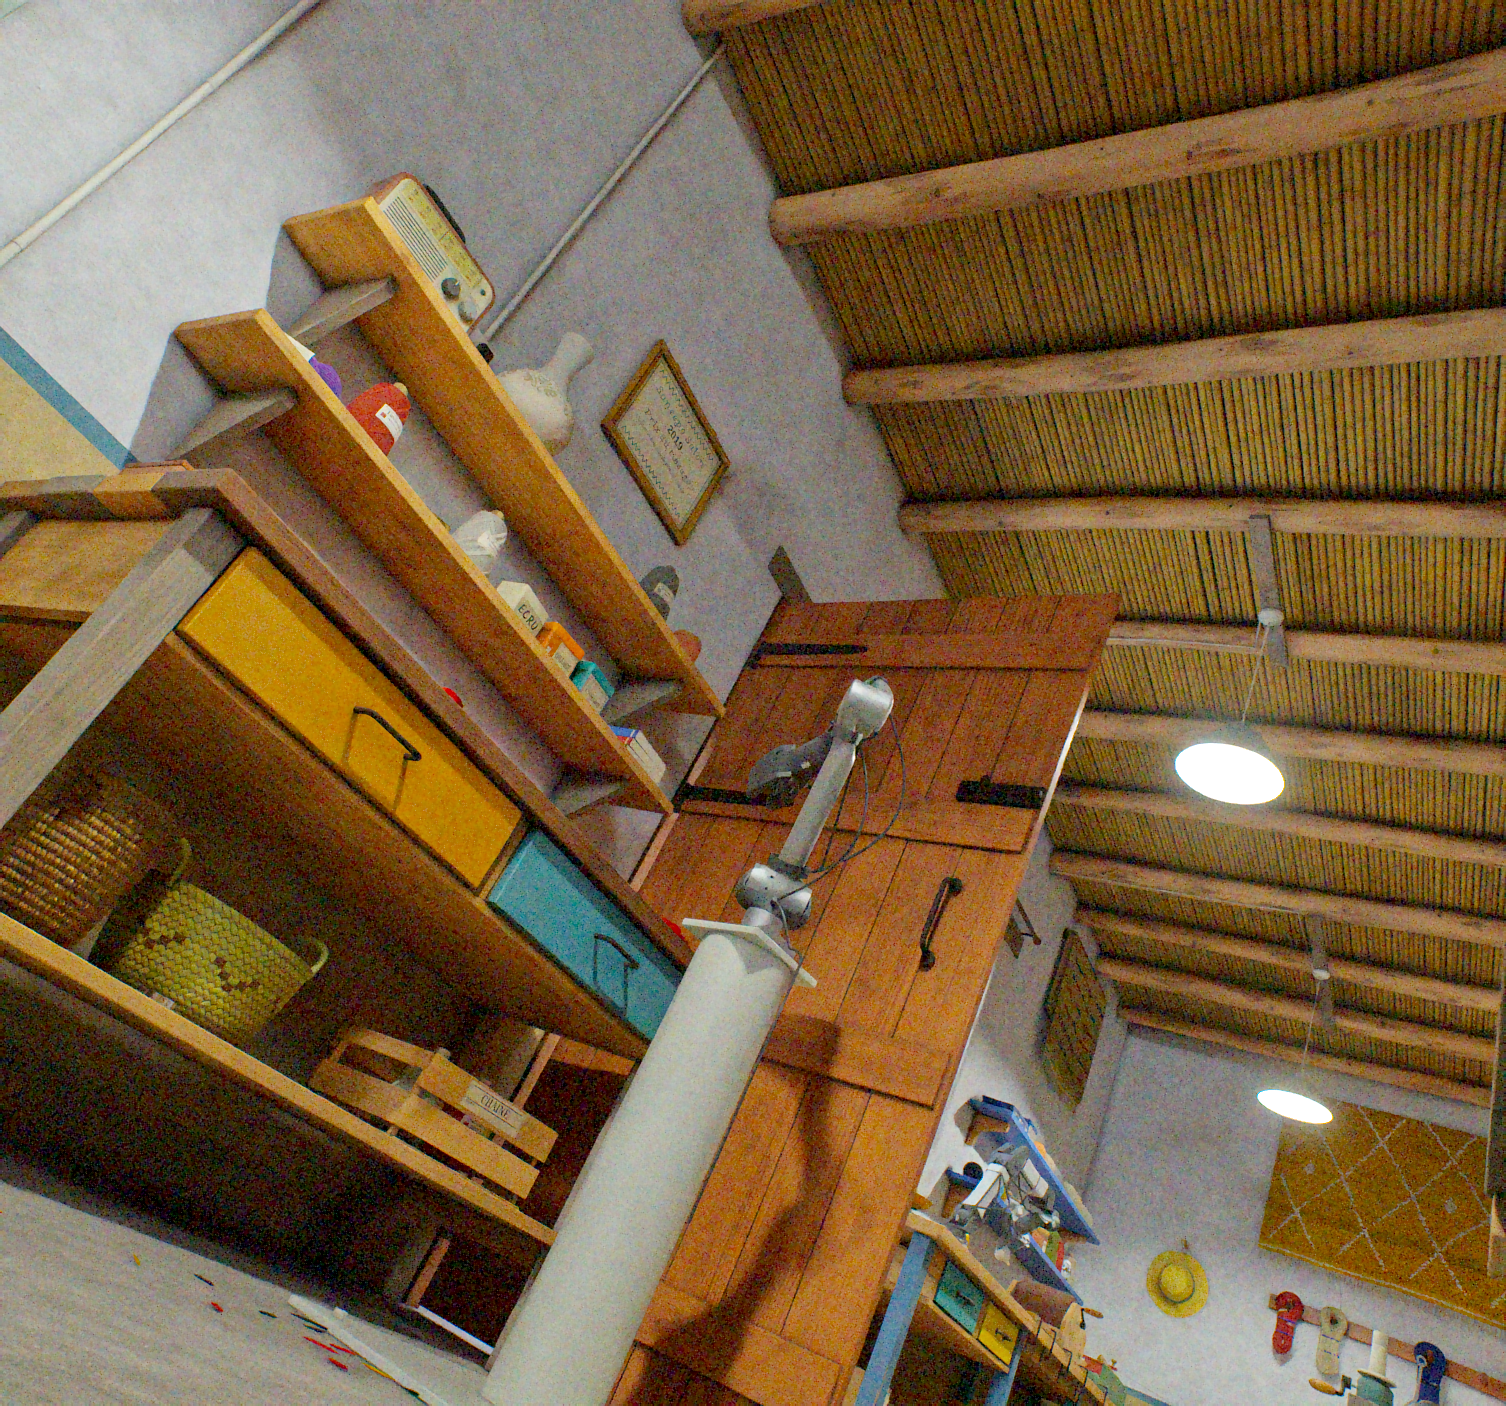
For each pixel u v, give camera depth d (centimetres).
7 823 135.6
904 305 345.1
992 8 266.8
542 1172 257.0
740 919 275.8
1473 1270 563.9
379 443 205.7
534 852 188.0
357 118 216.4
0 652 175.0
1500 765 383.1
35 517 167.8
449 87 232.9
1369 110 242.8
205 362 194.8
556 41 255.2
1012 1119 499.5
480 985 234.0
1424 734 401.0
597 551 249.1
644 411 288.1
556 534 250.6
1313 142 251.1
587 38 262.8
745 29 296.0
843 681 312.8
